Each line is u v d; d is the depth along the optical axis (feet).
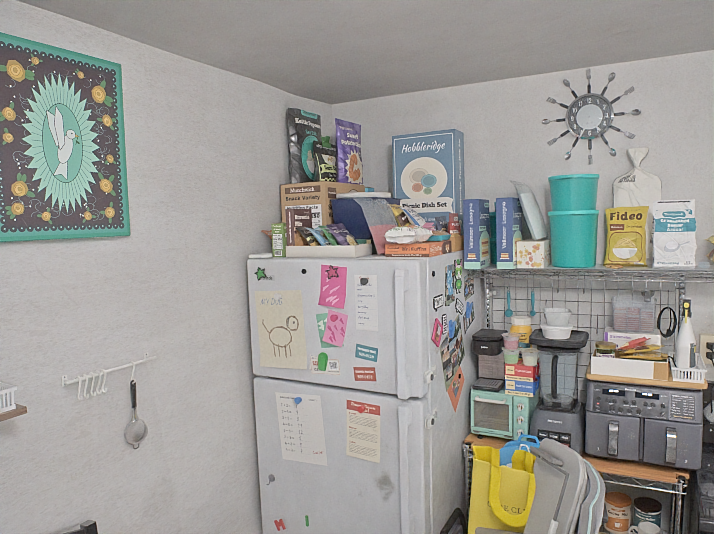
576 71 7.154
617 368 6.168
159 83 5.828
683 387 5.820
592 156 7.159
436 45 6.098
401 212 7.406
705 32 5.750
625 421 6.062
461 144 7.616
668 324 6.885
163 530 5.919
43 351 4.702
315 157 7.739
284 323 6.698
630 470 6.046
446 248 6.608
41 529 4.662
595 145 7.128
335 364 6.377
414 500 6.024
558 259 6.661
